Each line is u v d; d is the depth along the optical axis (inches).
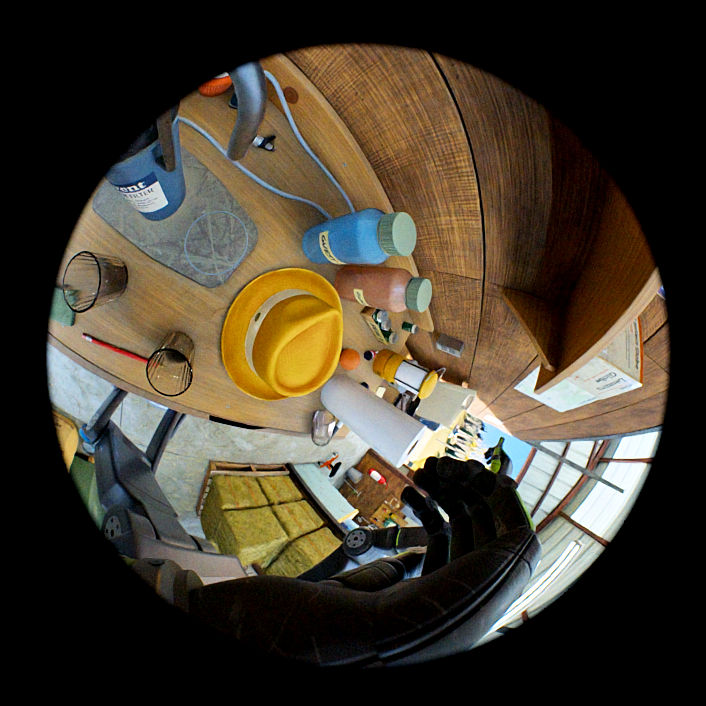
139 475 6.14
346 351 17.94
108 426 5.52
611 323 2.27
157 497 6.30
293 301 10.54
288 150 6.70
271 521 35.77
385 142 6.20
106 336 3.39
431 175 7.32
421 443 354.20
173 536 3.66
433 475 3.50
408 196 9.94
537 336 8.92
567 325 6.96
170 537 3.33
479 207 7.53
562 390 14.66
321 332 11.57
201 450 37.73
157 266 5.11
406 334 28.38
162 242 4.38
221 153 4.12
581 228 3.06
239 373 11.59
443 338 27.03
